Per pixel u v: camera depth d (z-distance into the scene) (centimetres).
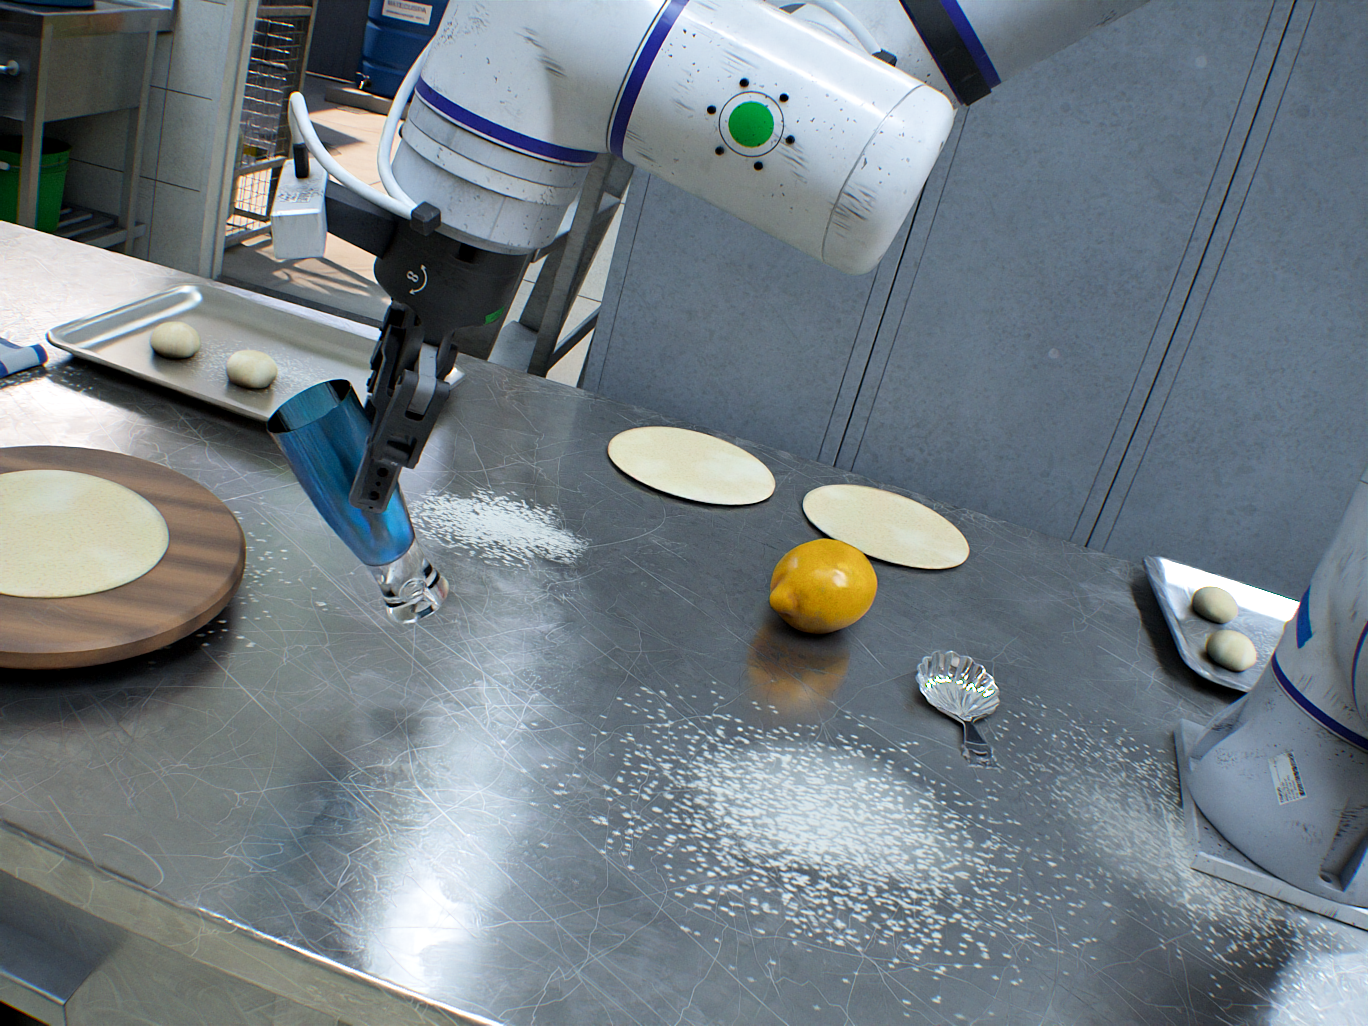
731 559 102.5
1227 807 78.5
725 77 51.6
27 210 301.2
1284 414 121.0
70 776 59.4
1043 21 61.0
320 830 61.5
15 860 55.9
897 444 131.0
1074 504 129.7
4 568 68.0
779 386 131.1
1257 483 124.5
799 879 67.7
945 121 52.5
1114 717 94.0
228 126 356.3
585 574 93.9
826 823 73.0
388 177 57.4
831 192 52.5
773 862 68.5
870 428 130.9
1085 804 81.6
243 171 395.2
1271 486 124.3
